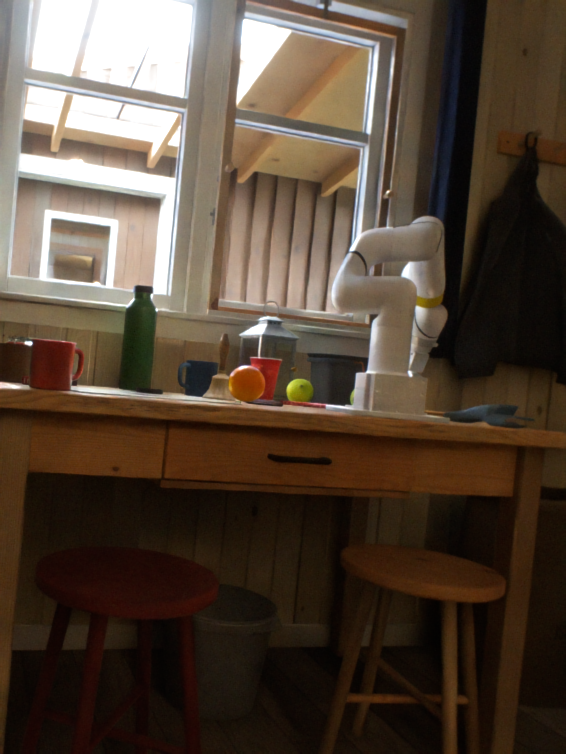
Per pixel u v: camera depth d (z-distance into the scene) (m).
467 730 1.389
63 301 1.807
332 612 2.064
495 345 2.006
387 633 2.104
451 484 1.366
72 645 1.870
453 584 1.226
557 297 2.050
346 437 1.303
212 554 1.963
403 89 2.041
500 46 2.114
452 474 1.365
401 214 2.050
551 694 1.734
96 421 1.188
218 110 1.958
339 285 1.435
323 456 1.293
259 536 1.996
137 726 1.277
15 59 1.839
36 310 1.806
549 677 1.725
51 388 1.203
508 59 2.123
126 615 0.982
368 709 1.523
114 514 1.889
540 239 2.065
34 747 1.192
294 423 1.218
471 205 2.115
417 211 2.071
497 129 2.125
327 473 1.297
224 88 1.982
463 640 1.376
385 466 1.326
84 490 1.866
